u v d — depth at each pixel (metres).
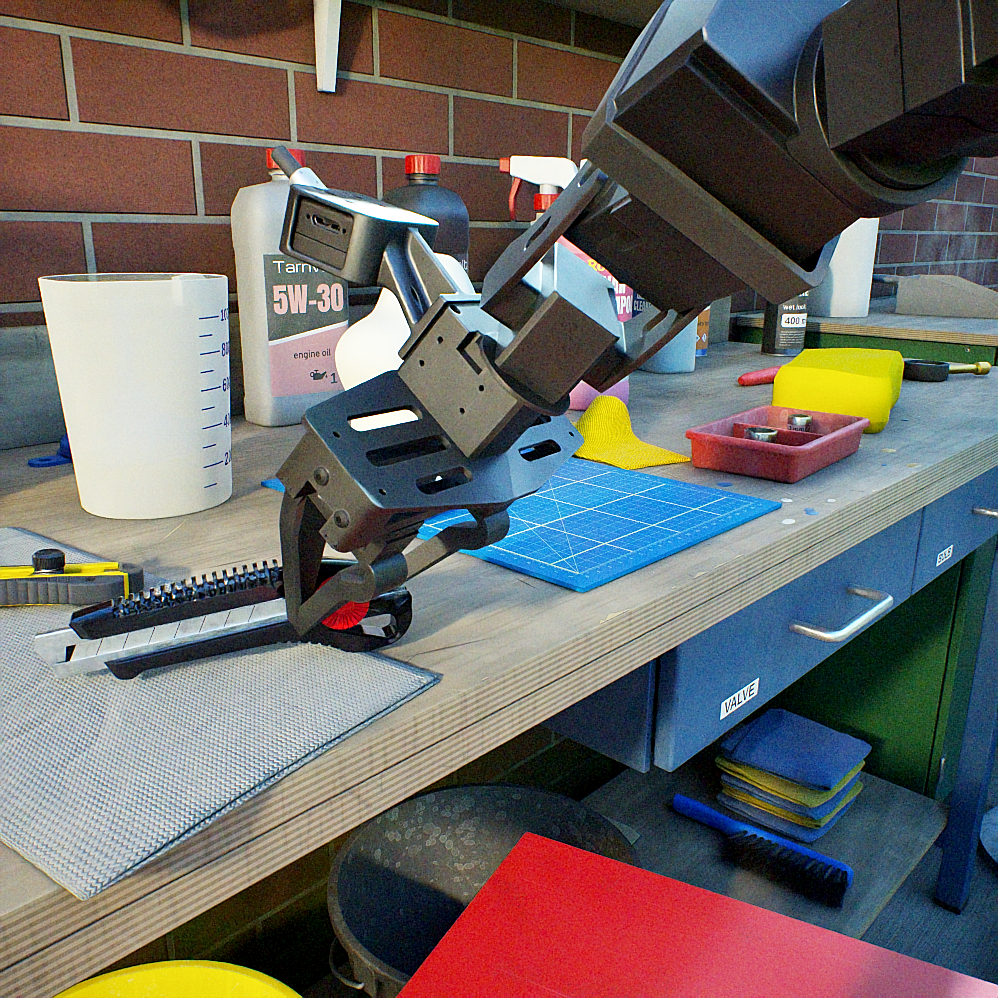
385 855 1.021
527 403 0.315
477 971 0.422
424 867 1.061
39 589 0.436
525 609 0.456
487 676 0.386
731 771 1.438
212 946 1.083
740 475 0.713
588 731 0.669
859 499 0.652
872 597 0.791
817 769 1.383
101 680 0.375
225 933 1.094
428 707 0.361
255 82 0.903
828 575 0.767
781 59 0.195
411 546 0.545
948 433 0.871
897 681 1.600
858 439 0.782
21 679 0.376
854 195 0.200
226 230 0.912
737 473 0.713
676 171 0.227
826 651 0.800
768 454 0.690
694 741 0.648
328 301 0.876
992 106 0.170
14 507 0.615
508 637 0.424
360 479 0.286
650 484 0.672
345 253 0.335
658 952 0.434
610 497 0.638
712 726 0.664
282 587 0.381
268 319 0.843
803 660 0.765
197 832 0.284
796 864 1.275
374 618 0.443
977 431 0.882
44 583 0.436
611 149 0.232
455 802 1.066
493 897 0.469
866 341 1.516
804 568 0.605
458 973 0.421
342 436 0.295
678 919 0.455
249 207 0.817
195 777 0.308
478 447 0.331
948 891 1.467
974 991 0.413
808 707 1.731
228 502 0.631
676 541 0.548
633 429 0.877
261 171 0.927
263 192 0.818
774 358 1.391
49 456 0.741
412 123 1.053
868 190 0.197
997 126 0.176
